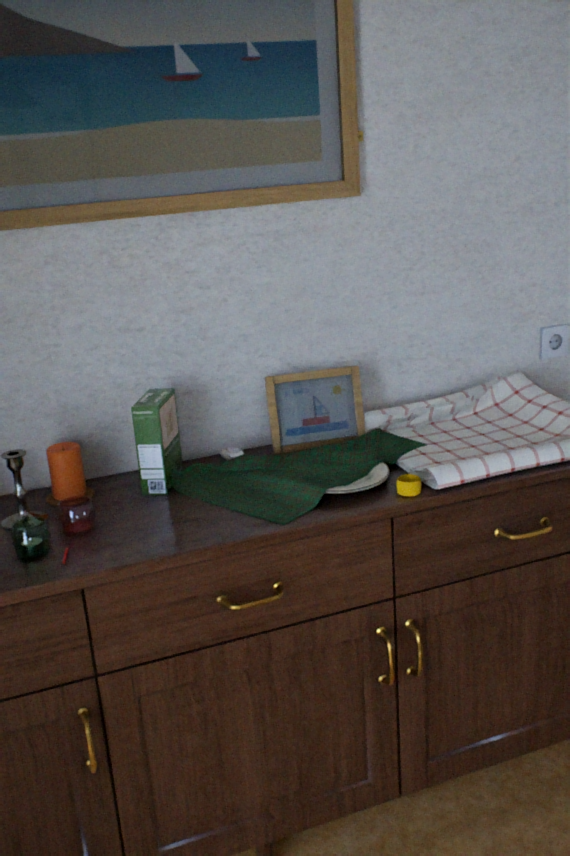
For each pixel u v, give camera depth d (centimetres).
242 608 161.0
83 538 165.6
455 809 207.3
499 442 195.5
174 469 186.7
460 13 197.1
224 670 168.3
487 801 209.0
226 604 161.6
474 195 210.7
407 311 212.7
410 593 179.9
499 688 195.4
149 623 159.8
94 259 183.1
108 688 160.4
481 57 201.7
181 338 194.4
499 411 213.1
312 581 169.9
